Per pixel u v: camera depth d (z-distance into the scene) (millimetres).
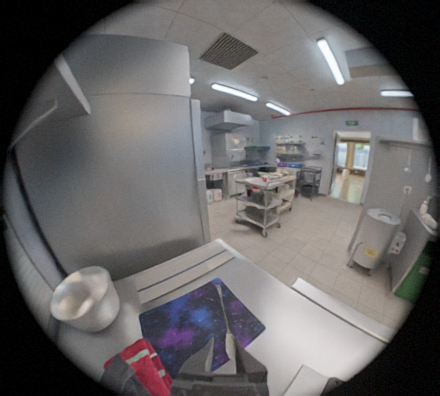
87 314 164
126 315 260
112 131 326
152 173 441
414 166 714
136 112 351
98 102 272
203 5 515
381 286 857
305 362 150
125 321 244
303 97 2376
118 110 316
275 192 2686
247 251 1833
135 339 206
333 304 256
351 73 924
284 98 2579
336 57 927
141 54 284
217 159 4120
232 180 3805
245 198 2427
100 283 294
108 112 300
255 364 81
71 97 134
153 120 391
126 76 290
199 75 1691
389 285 818
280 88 2110
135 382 107
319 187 3840
